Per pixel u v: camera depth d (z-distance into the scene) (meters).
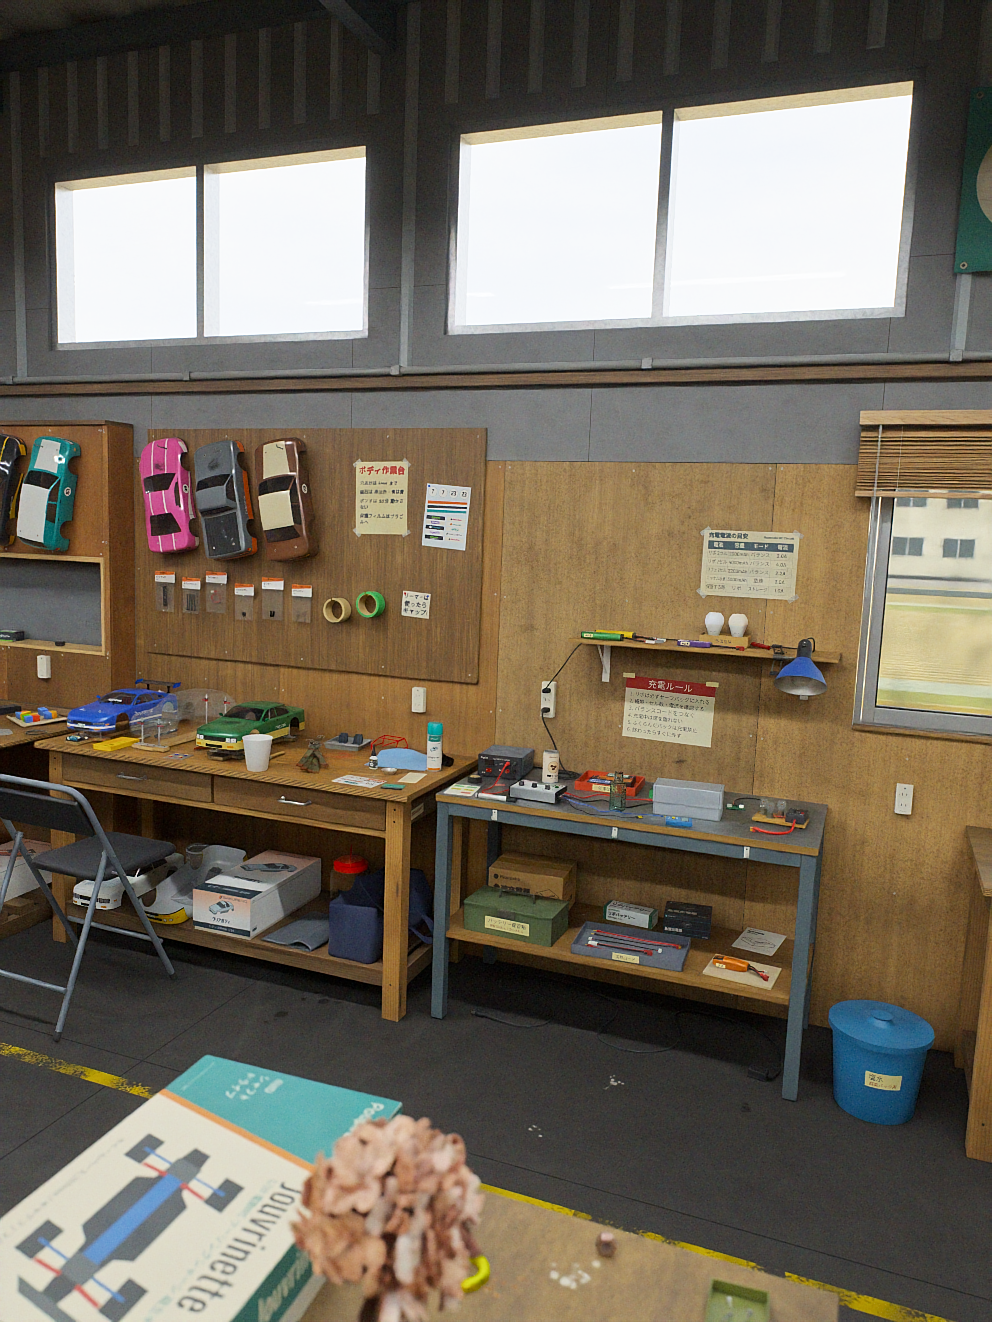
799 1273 2.150
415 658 3.623
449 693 3.605
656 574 3.279
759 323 3.075
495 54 3.270
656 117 3.181
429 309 3.469
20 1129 2.551
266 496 3.638
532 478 3.399
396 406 3.556
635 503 3.279
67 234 4.104
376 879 3.606
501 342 3.386
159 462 3.863
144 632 4.084
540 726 3.489
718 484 3.174
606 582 3.344
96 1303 0.925
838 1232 2.282
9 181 4.082
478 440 3.440
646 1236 2.245
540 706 3.481
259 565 3.825
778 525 3.120
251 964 3.551
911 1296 2.096
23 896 3.900
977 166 2.790
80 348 4.068
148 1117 1.215
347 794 3.150
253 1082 1.300
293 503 3.614
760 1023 3.256
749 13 2.988
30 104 4.000
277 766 3.341
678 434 3.203
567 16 3.185
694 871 3.343
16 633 4.226
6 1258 0.977
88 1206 1.055
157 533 3.884
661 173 3.152
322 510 3.697
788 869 3.227
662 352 3.192
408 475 3.552
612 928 3.188
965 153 2.799
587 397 3.298
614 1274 1.129
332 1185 0.776
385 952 3.164
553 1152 2.538
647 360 3.152
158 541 3.889
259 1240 1.014
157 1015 3.162
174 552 3.918
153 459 3.876
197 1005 3.237
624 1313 1.073
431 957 3.419
